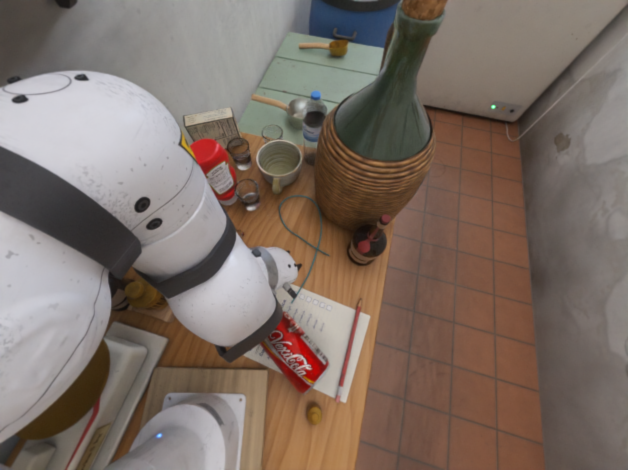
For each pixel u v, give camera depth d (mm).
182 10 500
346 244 516
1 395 71
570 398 979
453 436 1045
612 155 1064
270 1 839
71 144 86
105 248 99
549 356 1107
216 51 634
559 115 1414
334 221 499
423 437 1043
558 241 1212
